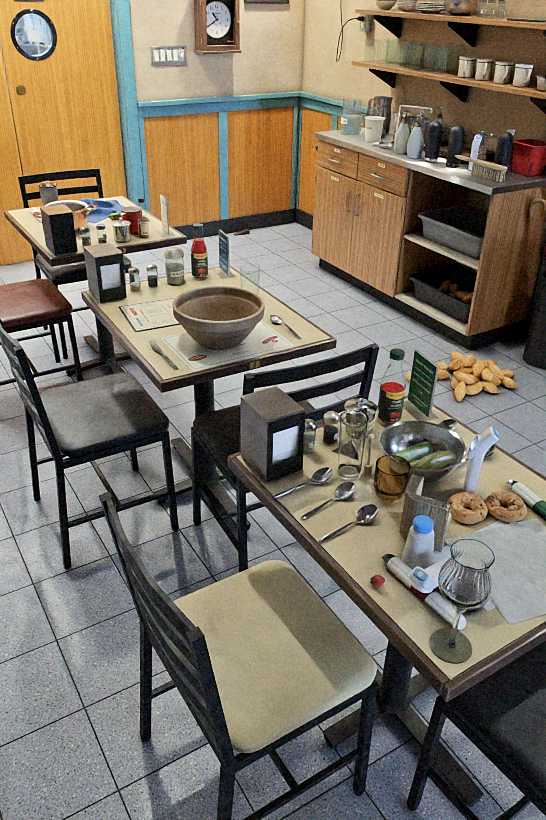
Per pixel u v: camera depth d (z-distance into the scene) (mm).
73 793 1722
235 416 2332
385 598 1298
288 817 1684
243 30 4796
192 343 2175
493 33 3665
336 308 4276
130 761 1795
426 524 1313
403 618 1258
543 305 3518
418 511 1376
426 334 3990
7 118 4340
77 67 4410
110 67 4512
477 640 1220
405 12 3818
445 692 1144
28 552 2430
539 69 3489
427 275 4157
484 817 1694
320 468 1637
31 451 2546
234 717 1390
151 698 1761
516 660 1519
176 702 1943
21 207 4633
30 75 4294
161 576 2347
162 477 2808
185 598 1655
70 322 3101
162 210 3055
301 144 5409
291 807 1704
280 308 2419
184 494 2719
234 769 1346
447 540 1432
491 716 1403
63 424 2272
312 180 5408
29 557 2410
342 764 1613
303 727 1422
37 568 2366
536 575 1354
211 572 2368
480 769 1796
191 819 1675
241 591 1672
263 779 1762
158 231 3110
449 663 1177
